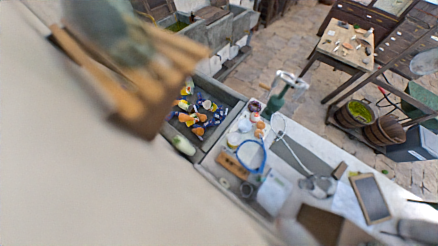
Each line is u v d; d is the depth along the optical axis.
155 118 0.275
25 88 0.087
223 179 0.579
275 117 0.759
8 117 0.056
